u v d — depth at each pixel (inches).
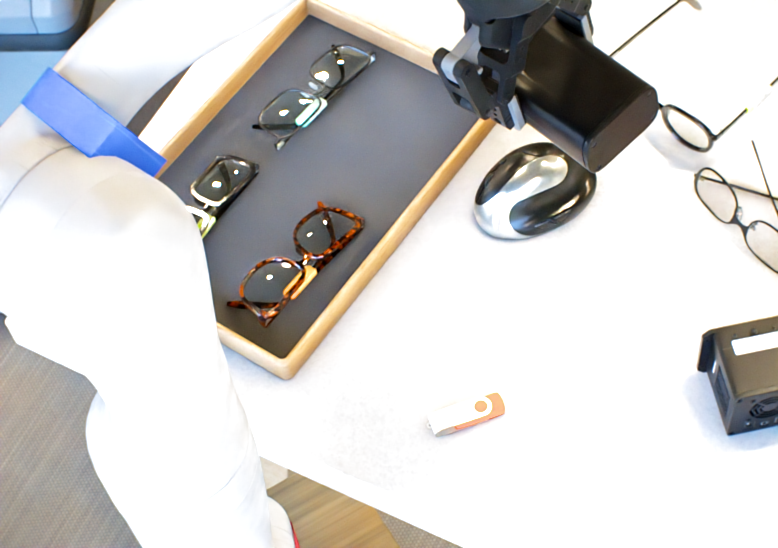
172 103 57.42
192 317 28.91
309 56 57.72
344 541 54.57
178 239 27.22
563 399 49.41
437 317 51.45
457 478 48.20
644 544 46.48
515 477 48.06
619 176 53.98
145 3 27.81
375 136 55.40
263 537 37.18
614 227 52.83
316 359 50.94
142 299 26.92
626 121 38.35
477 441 48.84
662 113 53.88
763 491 47.08
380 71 57.04
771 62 56.26
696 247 52.13
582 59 38.95
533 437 48.76
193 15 28.00
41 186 26.75
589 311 51.10
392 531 79.25
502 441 48.77
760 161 53.86
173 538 34.90
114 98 28.49
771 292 50.92
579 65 38.88
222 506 34.35
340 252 52.80
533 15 37.36
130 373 28.24
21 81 69.58
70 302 26.24
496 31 36.47
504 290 51.81
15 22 66.10
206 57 58.53
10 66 68.71
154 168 29.16
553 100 38.53
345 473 48.61
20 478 82.56
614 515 47.08
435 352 50.73
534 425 48.99
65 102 27.53
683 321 50.60
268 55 57.83
